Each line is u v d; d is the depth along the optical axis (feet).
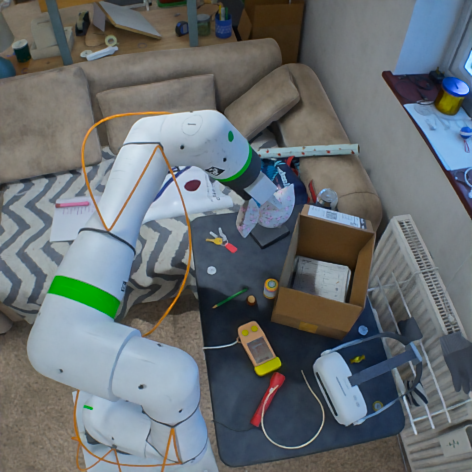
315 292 3.919
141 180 2.507
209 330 3.855
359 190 5.090
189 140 2.441
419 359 3.500
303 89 6.183
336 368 3.349
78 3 5.339
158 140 2.547
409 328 4.028
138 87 5.754
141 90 5.735
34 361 2.051
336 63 6.187
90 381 1.987
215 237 4.399
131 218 2.442
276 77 5.963
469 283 3.915
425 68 4.650
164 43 6.351
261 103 5.932
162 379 1.972
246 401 3.502
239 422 3.402
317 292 3.917
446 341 3.734
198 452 2.855
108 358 1.985
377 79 5.056
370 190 5.172
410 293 4.425
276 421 3.411
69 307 2.101
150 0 11.626
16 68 6.756
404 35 4.233
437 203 4.283
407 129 4.610
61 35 5.596
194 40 6.202
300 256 4.150
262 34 7.025
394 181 5.138
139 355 2.034
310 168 5.523
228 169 2.643
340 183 5.168
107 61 5.822
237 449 3.277
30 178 5.959
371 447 5.414
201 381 5.922
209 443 5.405
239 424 3.393
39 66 6.057
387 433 3.348
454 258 4.121
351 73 5.752
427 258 4.330
